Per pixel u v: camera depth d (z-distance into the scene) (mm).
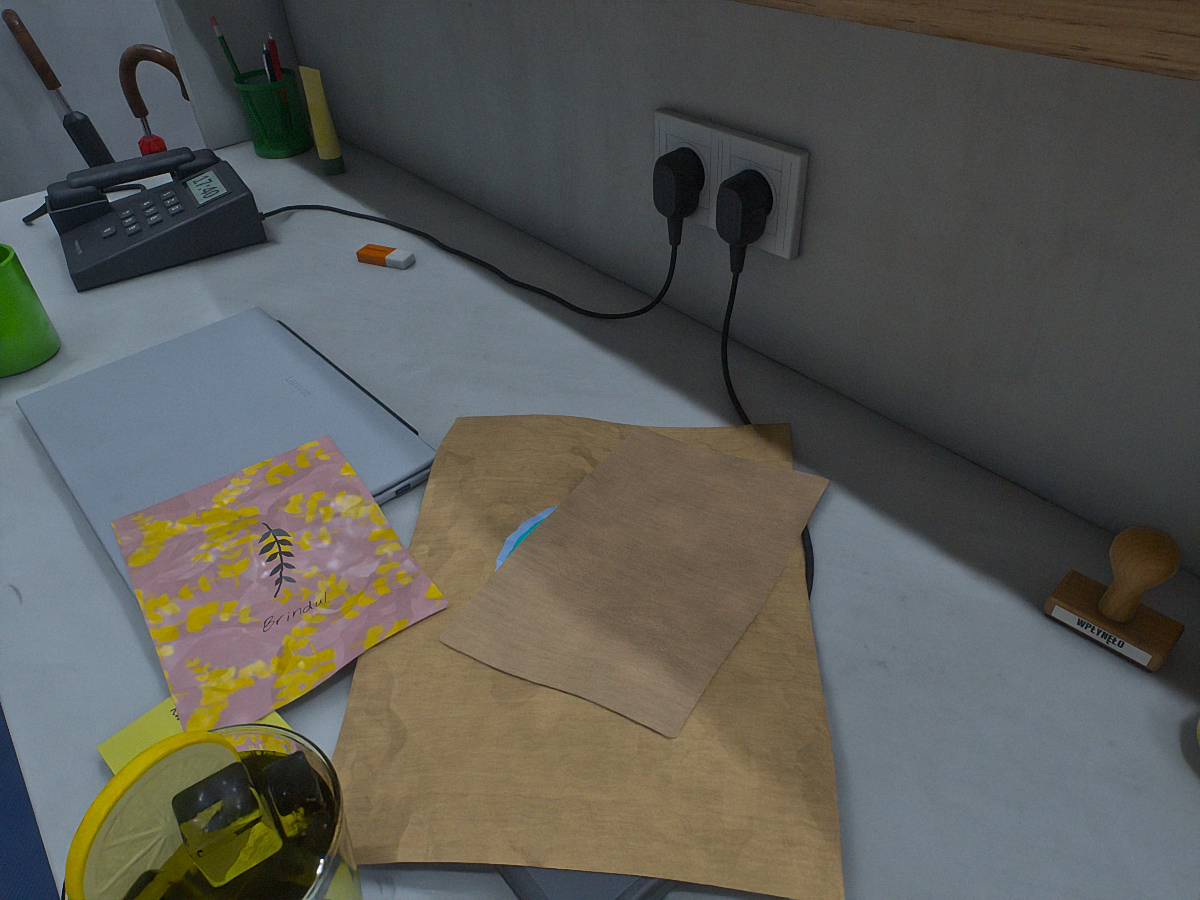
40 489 637
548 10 748
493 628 486
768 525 557
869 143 555
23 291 748
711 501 581
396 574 533
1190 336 455
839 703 456
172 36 1118
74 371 766
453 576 522
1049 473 559
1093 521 549
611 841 379
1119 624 465
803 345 684
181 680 478
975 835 397
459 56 892
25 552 584
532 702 441
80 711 480
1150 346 473
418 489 612
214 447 636
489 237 937
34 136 1588
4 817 745
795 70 575
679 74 660
